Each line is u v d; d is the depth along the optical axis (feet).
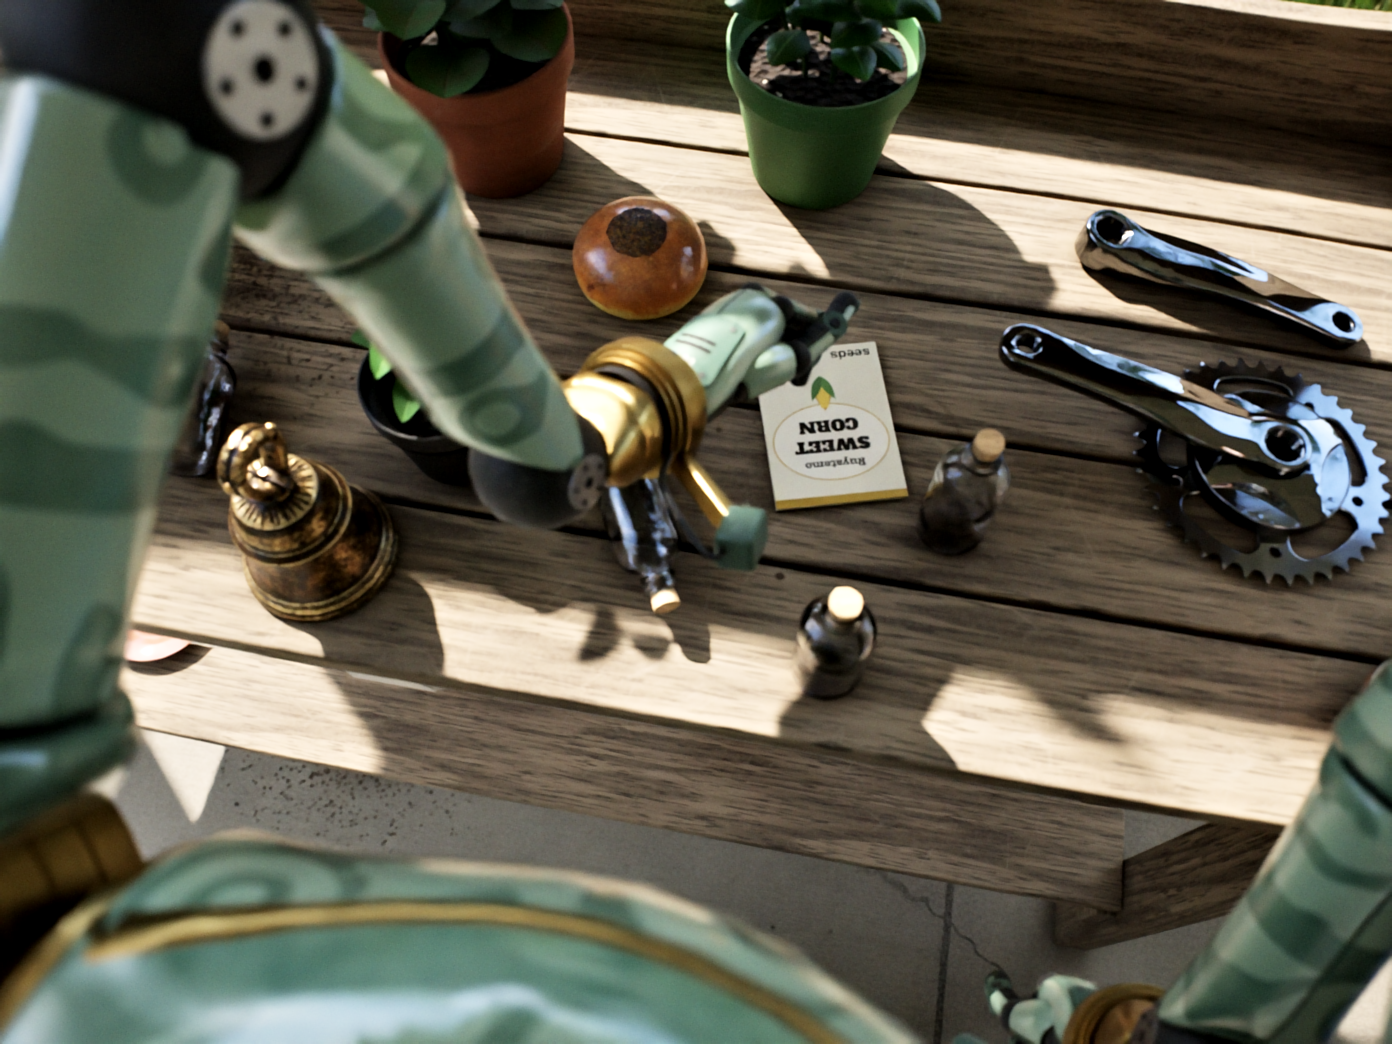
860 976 4.243
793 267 2.320
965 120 2.522
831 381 2.172
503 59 2.162
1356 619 1.954
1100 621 1.954
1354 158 2.485
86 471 0.762
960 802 3.745
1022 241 2.354
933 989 4.221
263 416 2.143
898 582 2.000
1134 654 1.924
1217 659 1.920
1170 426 2.010
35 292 0.724
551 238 2.355
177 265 0.773
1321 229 2.382
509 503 1.357
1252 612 1.960
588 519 2.041
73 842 0.859
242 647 1.952
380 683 3.931
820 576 1.991
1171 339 2.239
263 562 1.806
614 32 2.642
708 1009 0.656
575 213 2.386
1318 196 2.427
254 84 0.769
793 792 3.757
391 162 0.923
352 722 3.864
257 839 0.835
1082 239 2.273
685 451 1.552
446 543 2.018
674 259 2.184
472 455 1.379
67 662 0.777
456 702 3.899
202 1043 0.610
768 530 2.032
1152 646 1.931
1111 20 2.362
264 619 1.947
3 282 0.722
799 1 1.974
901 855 3.663
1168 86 2.489
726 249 2.342
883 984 4.230
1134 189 2.428
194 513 2.044
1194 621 1.952
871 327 2.250
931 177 2.446
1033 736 1.855
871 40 1.959
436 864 0.810
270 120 0.786
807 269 2.317
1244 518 2.001
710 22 2.567
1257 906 1.155
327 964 0.654
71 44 0.708
